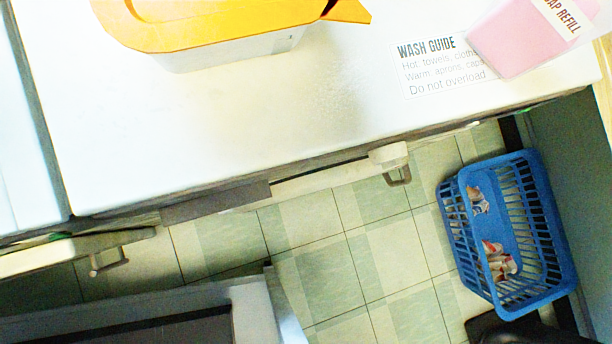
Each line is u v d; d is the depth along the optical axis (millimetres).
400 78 425
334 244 1386
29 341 919
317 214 1378
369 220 1431
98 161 336
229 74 374
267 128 379
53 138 329
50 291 1135
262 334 1082
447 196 1407
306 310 1338
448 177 1540
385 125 415
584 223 1356
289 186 657
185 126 358
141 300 1018
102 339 888
